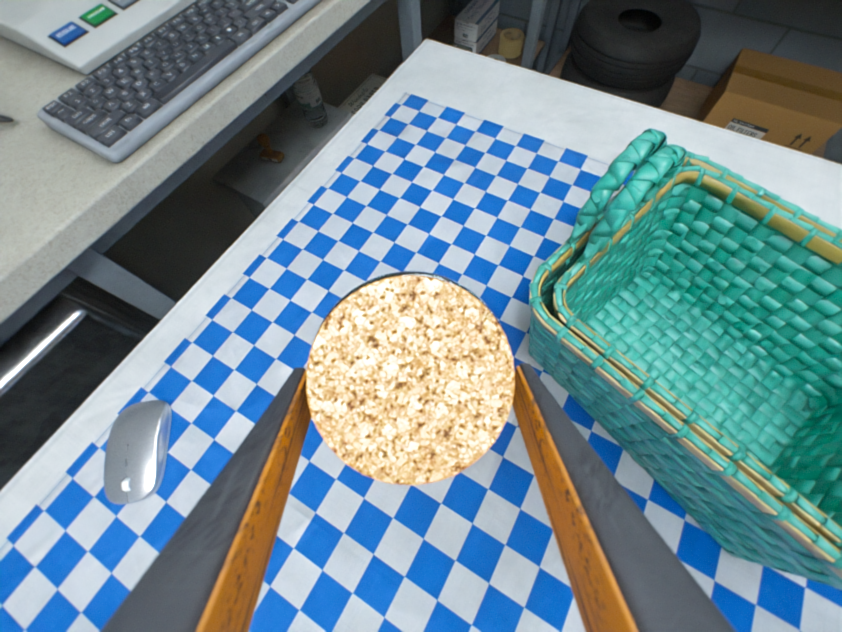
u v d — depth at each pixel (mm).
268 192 948
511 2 1710
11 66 504
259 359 456
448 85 666
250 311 485
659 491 379
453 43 1635
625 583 63
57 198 398
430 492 386
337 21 566
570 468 83
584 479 80
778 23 1324
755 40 1391
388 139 612
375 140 612
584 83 1380
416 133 615
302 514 382
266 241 533
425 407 102
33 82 487
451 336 103
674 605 59
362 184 572
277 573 361
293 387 107
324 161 597
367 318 102
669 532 364
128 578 364
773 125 1221
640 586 62
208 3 510
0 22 490
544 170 571
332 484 393
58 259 391
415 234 528
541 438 96
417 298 103
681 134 594
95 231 410
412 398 102
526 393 109
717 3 1364
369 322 102
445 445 102
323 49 608
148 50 467
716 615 58
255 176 973
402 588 352
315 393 101
